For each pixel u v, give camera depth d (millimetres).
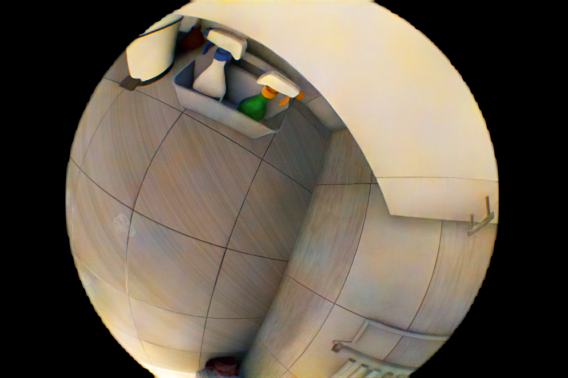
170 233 279
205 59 177
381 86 64
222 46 114
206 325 309
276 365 274
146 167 230
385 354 104
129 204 201
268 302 475
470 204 68
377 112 91
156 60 103
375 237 324
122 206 185
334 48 51
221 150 359
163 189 267
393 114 82
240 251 407
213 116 308
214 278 351
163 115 235
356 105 96
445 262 129
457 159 56
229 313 371
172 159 276
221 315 352
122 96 109
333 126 619
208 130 328
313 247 475
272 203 471
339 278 350
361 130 123
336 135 615
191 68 189
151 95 189
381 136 115
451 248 127
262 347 376
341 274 352
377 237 319
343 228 418
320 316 321
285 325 383
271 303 481
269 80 201
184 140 290
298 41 54
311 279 418
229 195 382
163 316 216
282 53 68
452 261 110
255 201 433
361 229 368
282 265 509
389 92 64
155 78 164
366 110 96
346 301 295
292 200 523
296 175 530
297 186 535
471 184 51
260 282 451
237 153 389
